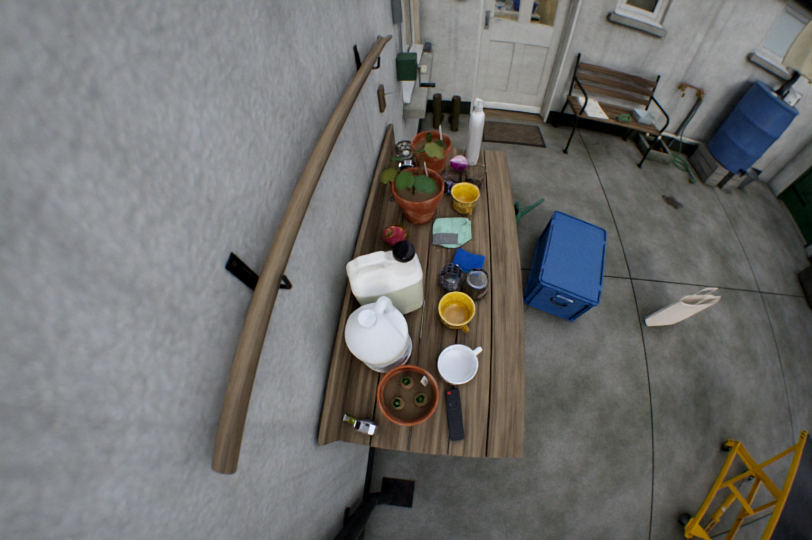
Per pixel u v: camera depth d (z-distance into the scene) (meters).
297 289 0.524
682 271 1.776
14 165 0.077
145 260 0.201
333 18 0.481
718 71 1.492
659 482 1.146
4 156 0.070
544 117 2.629
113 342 0.167
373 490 1.316
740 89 1.516
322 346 0.666
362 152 0.853
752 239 1.868
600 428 1.363
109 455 0.146
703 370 1.413
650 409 1.365
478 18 1.819
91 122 0.124
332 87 0.557
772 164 2.005
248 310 0.334
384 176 0.907
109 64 0.121
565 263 1.523
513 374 0.780
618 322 1.648
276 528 0.407
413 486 1.314
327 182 0.616
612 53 1.794
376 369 0.766
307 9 0.377
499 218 1.035
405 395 0.675
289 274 0.488
